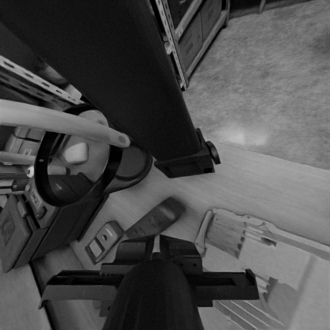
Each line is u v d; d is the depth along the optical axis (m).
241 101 1.042
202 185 0.234
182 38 0.943
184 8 0.817
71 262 0.339
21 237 0.226
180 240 0.117
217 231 0.185
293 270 0.139
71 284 0.082
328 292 0.122
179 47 0.971
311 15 0.925
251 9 1.149
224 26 1.240
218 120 1.102
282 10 1.024
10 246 0.241
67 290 0.080
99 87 0.054
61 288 0.080
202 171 0.127
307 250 0.139
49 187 0.231
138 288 0.063
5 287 0.238
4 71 0.624
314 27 0.903
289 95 0.898
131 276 0.075
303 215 0.166
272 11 1.059
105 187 0.161
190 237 0.227
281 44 0.982
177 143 0.090
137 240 0.113
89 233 0.353
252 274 0.091
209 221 0.210
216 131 1.092
